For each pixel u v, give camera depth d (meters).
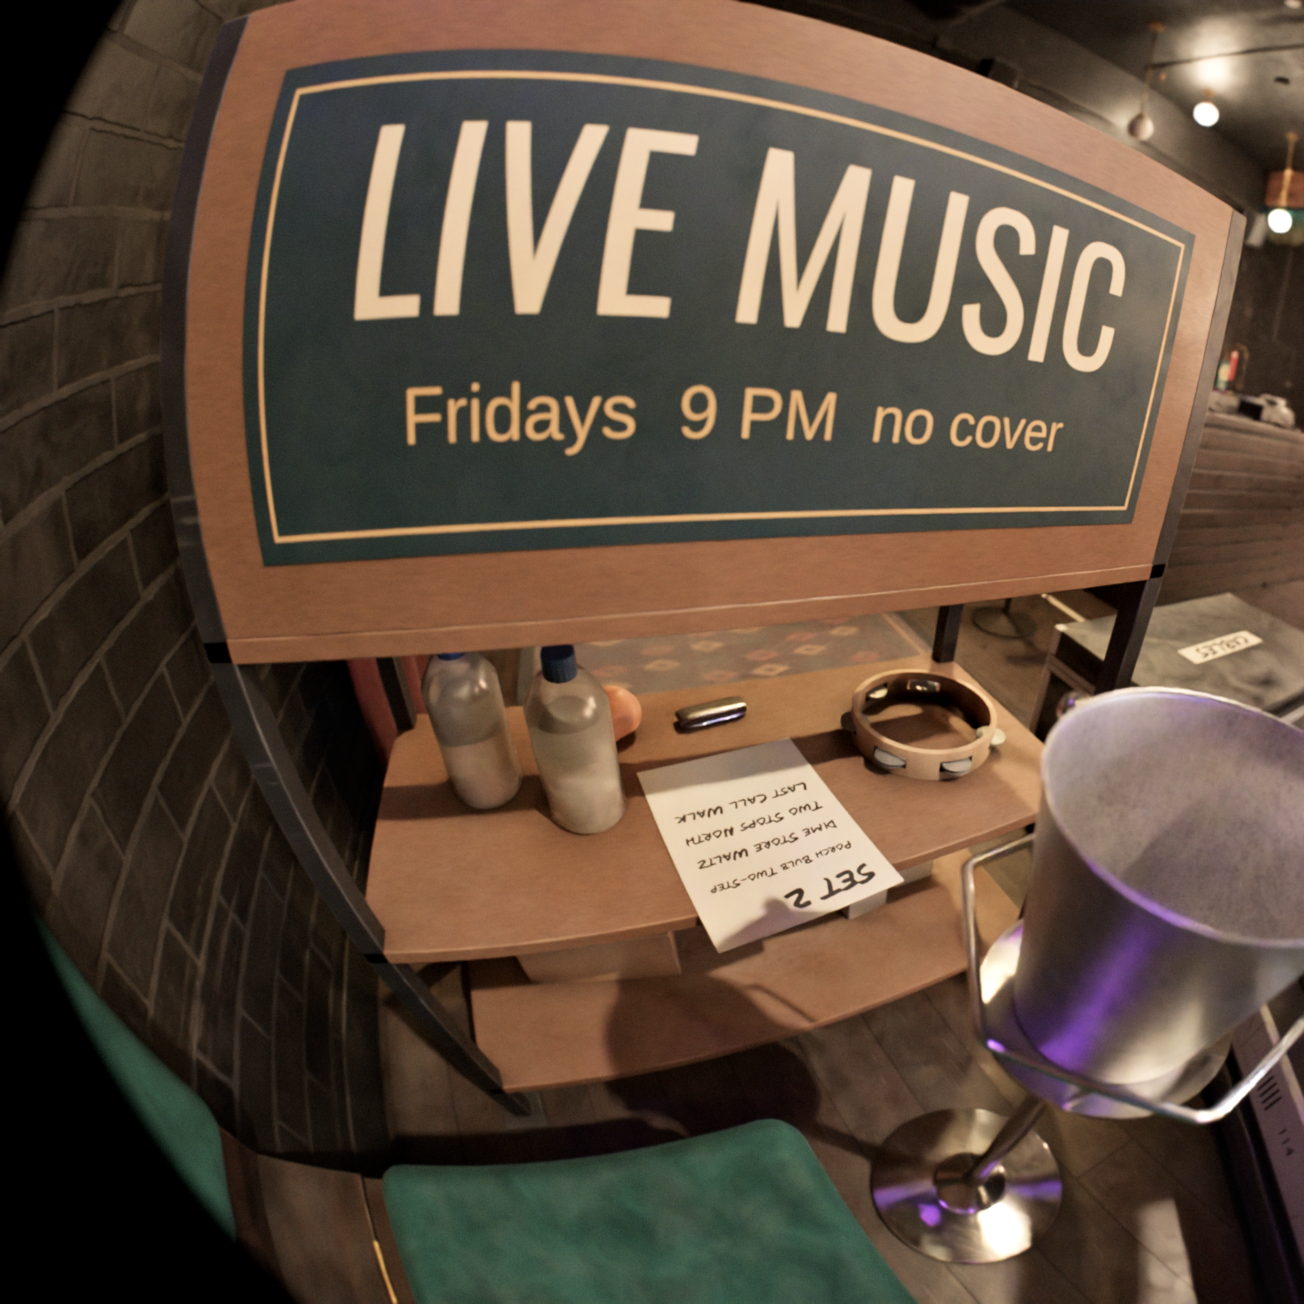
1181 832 0.377
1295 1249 0.340
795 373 0.377
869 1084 0.680
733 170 0.300
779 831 0.624
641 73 0.242
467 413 0.261
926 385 0.436
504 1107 0.416
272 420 0.174
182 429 0.123
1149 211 0.490
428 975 0.541
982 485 0.499
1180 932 0.196
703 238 0.308
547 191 0.242
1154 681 1.126
